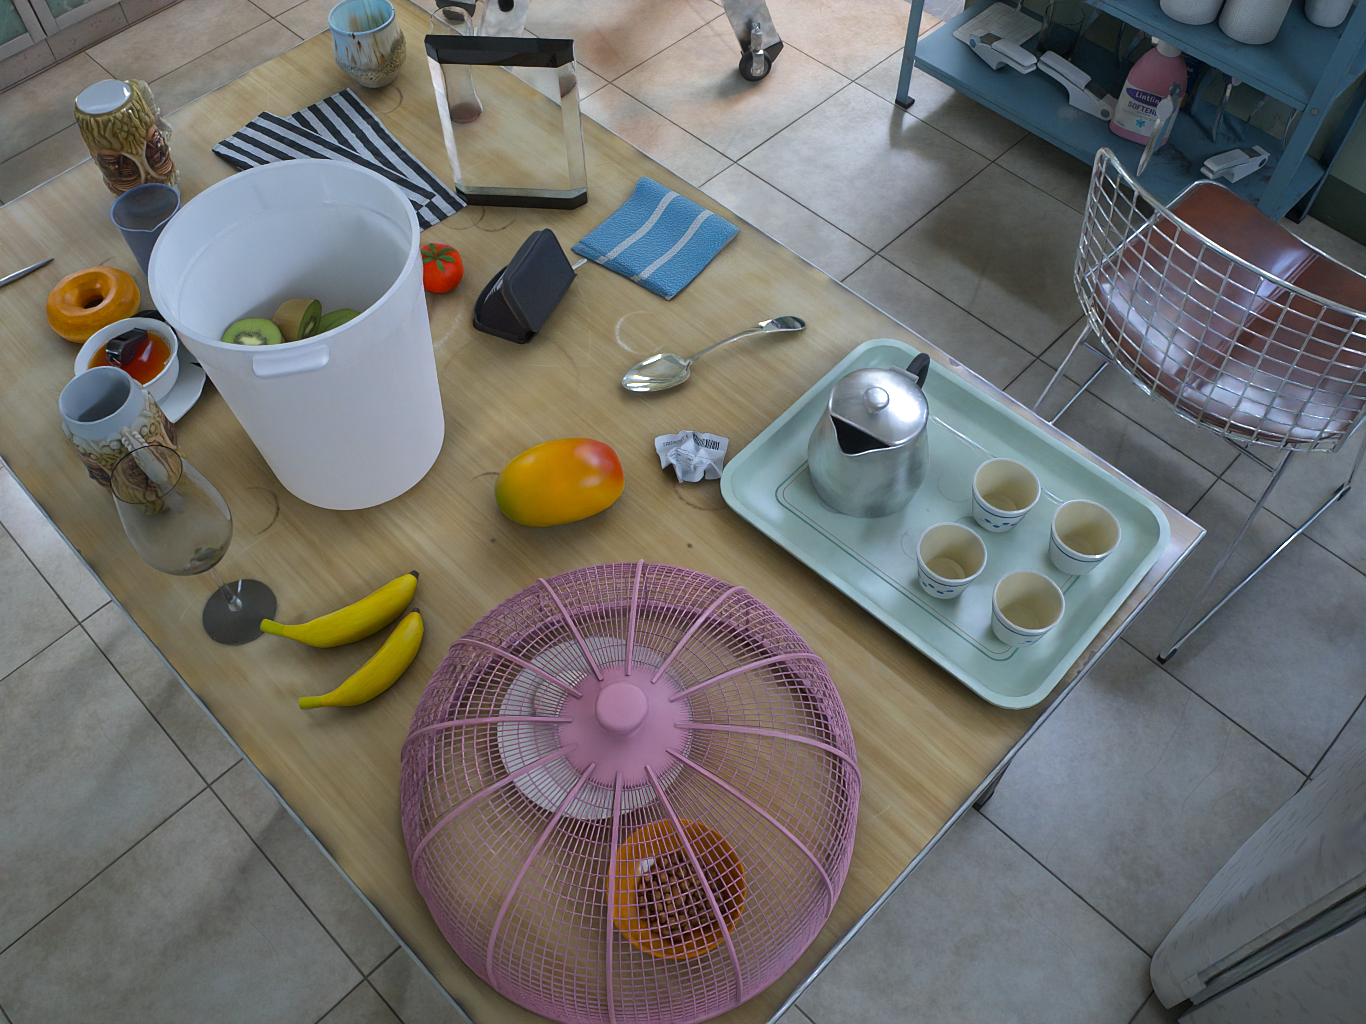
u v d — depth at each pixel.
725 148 2.580
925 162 2.552
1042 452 1.179
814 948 0.929
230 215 1.048
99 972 1.634
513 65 1.229
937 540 1.092
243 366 0.941
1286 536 2.020
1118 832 1.737
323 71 1.546
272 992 1.620
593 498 1.107
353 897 1.693
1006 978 1.625
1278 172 2.080
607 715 0.826
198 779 1.792
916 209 2.471
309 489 1.122
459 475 1.183
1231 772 1.786
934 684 1.054
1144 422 2.157
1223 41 2.045
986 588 1.103
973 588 1.103
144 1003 1.611
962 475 1.174
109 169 1.325
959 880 1.701
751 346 1.274
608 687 0.838
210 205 1.026
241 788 1.784
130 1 2.816
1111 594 1.086
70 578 1.990
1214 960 1.394
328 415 1.010
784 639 0.928
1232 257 1.279
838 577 1.088
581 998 0.909
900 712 1.039
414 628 1.062
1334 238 2.422
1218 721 1.832
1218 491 2.072
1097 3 2.139
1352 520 2.037
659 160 2.560
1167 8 2.078
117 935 1.662
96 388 1.087
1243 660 1.890
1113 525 1.081
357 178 1.039
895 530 1.139
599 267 1.341
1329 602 1.947
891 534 1.137
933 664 1.065
